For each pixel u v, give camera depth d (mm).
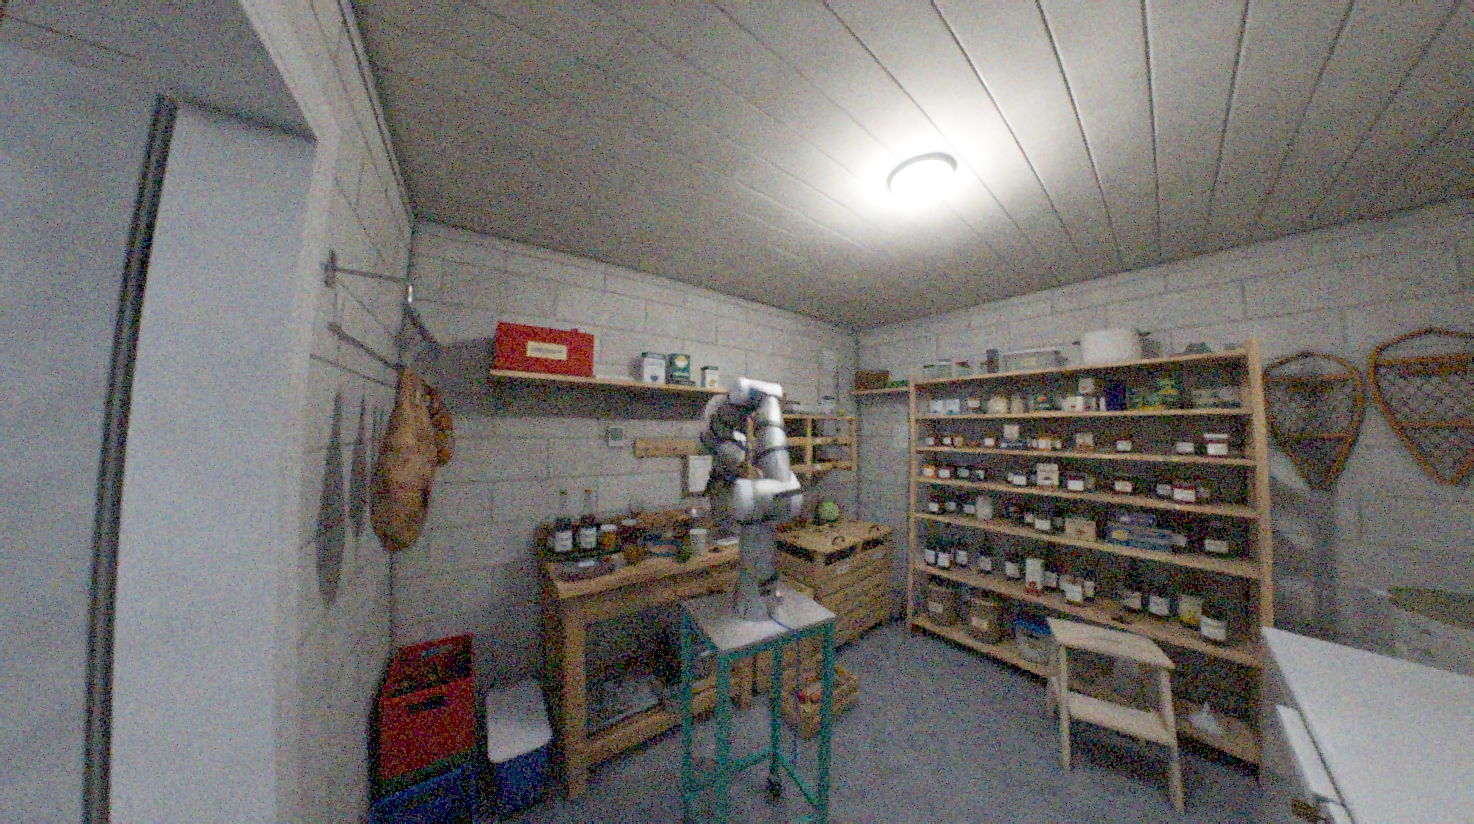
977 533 2365
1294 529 1311
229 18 379
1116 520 1703
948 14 676
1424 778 469
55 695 409
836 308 2669
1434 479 1070
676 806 1214
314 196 587
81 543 431
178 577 466
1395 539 1124
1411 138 846
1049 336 2080
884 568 2459
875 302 2504
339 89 649
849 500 3111
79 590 428
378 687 1133
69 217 433
